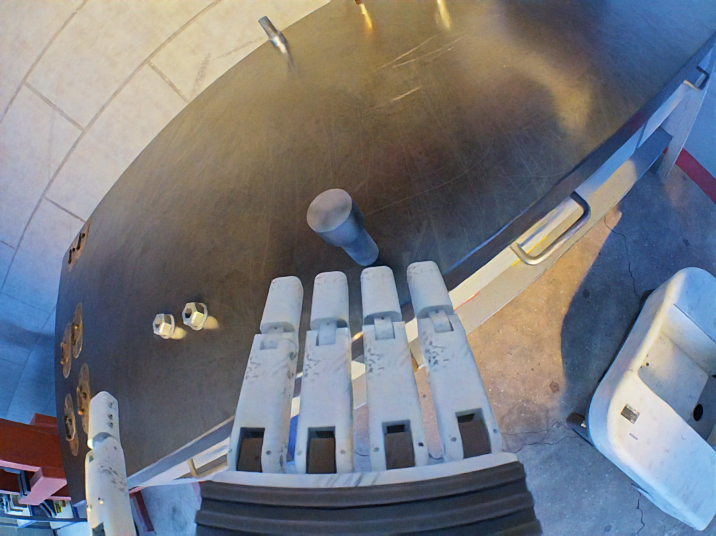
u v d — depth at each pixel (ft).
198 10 1.402
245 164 1.170
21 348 2.260
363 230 0.698
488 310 2.662
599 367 2.601
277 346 0.348
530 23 0.920
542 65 0.817
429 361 0.315
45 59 0.996
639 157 2.466
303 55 1.403
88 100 1.407
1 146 1.118
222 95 1.593
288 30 1.682
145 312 1.097
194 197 1.239
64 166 1.593
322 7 1.679
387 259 0.773
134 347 1.055
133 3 1.126
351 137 0.991
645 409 1.418
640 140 1.050
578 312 2.912
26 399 2.757
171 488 3.964
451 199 0.766
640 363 1.556
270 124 1.219
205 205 1.176
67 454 1.065
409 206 0.806
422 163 0.842
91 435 0.288
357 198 0.881
